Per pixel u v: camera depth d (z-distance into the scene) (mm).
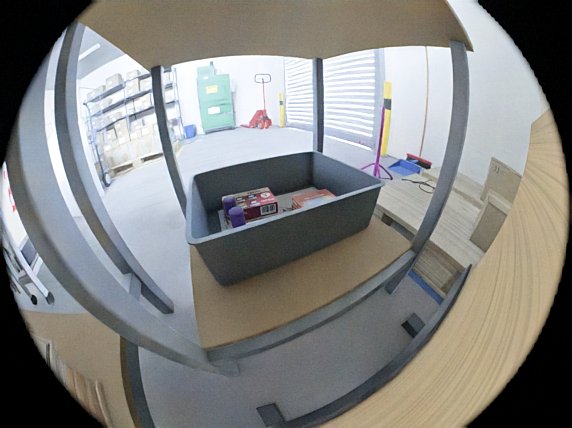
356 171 382
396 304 381
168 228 721
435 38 108
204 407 169
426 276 414
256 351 197
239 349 190
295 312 230
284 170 510
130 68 2206
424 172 856
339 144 1995
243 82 3909
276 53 367
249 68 3738
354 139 1994
